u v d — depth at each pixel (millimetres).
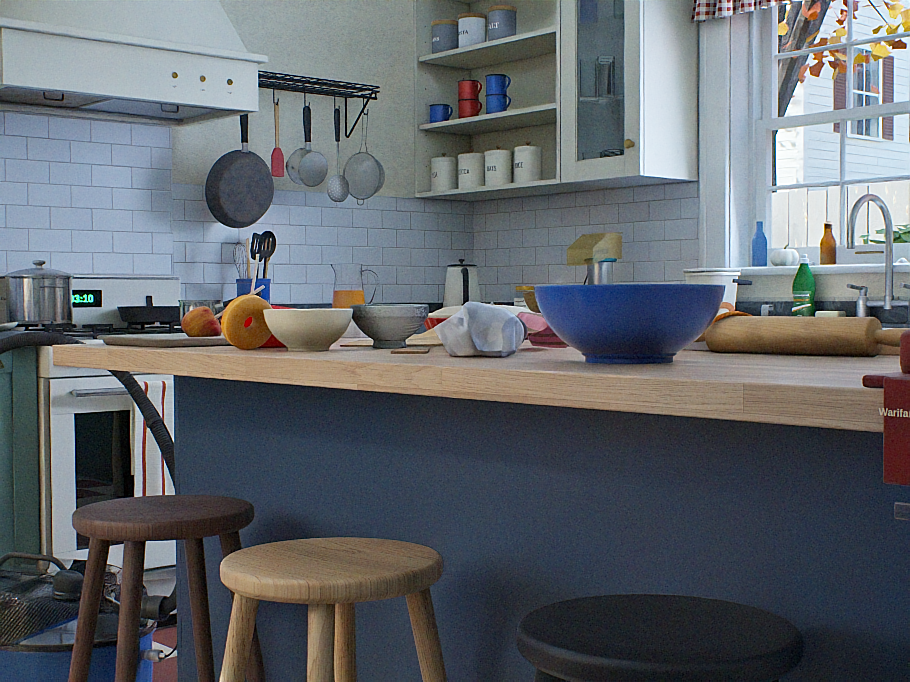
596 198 5015
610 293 1575
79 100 4130
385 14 5220
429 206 5387
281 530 2388
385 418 2145
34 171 4256
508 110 5336
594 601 1532
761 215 4599
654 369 1514
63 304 4022
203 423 2588
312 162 4684
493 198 5410
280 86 4652
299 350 2113
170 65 4029
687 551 1677
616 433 1763
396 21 5259
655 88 4468
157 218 4557
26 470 3651
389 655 2155
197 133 4665
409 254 5322
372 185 5197
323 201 5029
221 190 4464
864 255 4298
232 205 4505
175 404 2670
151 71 3986
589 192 5042
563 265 5158
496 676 1959
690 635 1384
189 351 2132
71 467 3669
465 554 2004
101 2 3940
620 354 1635
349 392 2218
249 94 4221
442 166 5272
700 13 4493
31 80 3734
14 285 3978
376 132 5204
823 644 1528
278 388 2382
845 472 1500
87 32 3818
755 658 1290
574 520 1827
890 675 1464
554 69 5132
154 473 3769
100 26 3904
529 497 1894
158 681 3386
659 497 1709
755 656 1293
